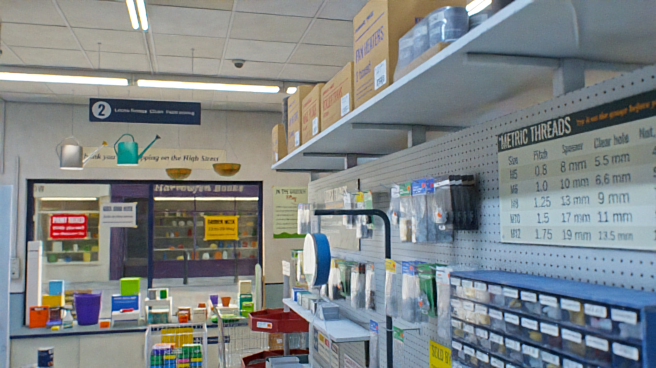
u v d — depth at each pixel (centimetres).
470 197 168.9
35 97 666.0
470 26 142.8
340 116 221.7
